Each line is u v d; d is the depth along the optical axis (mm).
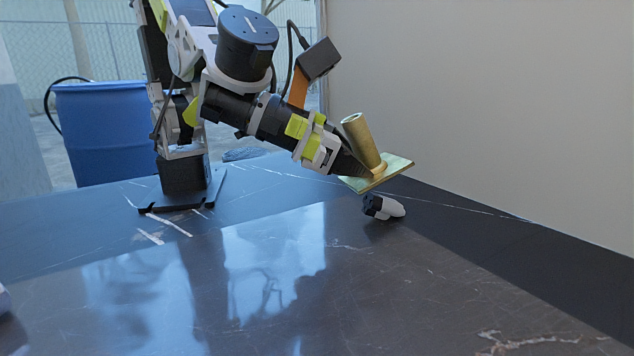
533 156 461
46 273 399
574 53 396
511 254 403
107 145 1393
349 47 770
